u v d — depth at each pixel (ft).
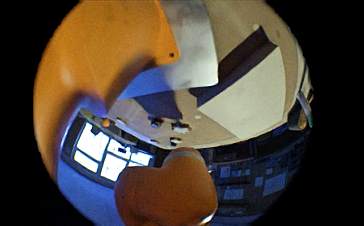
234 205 1.638
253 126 0.400
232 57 0.225
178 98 0.469
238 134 0.524
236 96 0.276
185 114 0.576
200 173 0.205
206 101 0.348
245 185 2.321
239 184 2.834
